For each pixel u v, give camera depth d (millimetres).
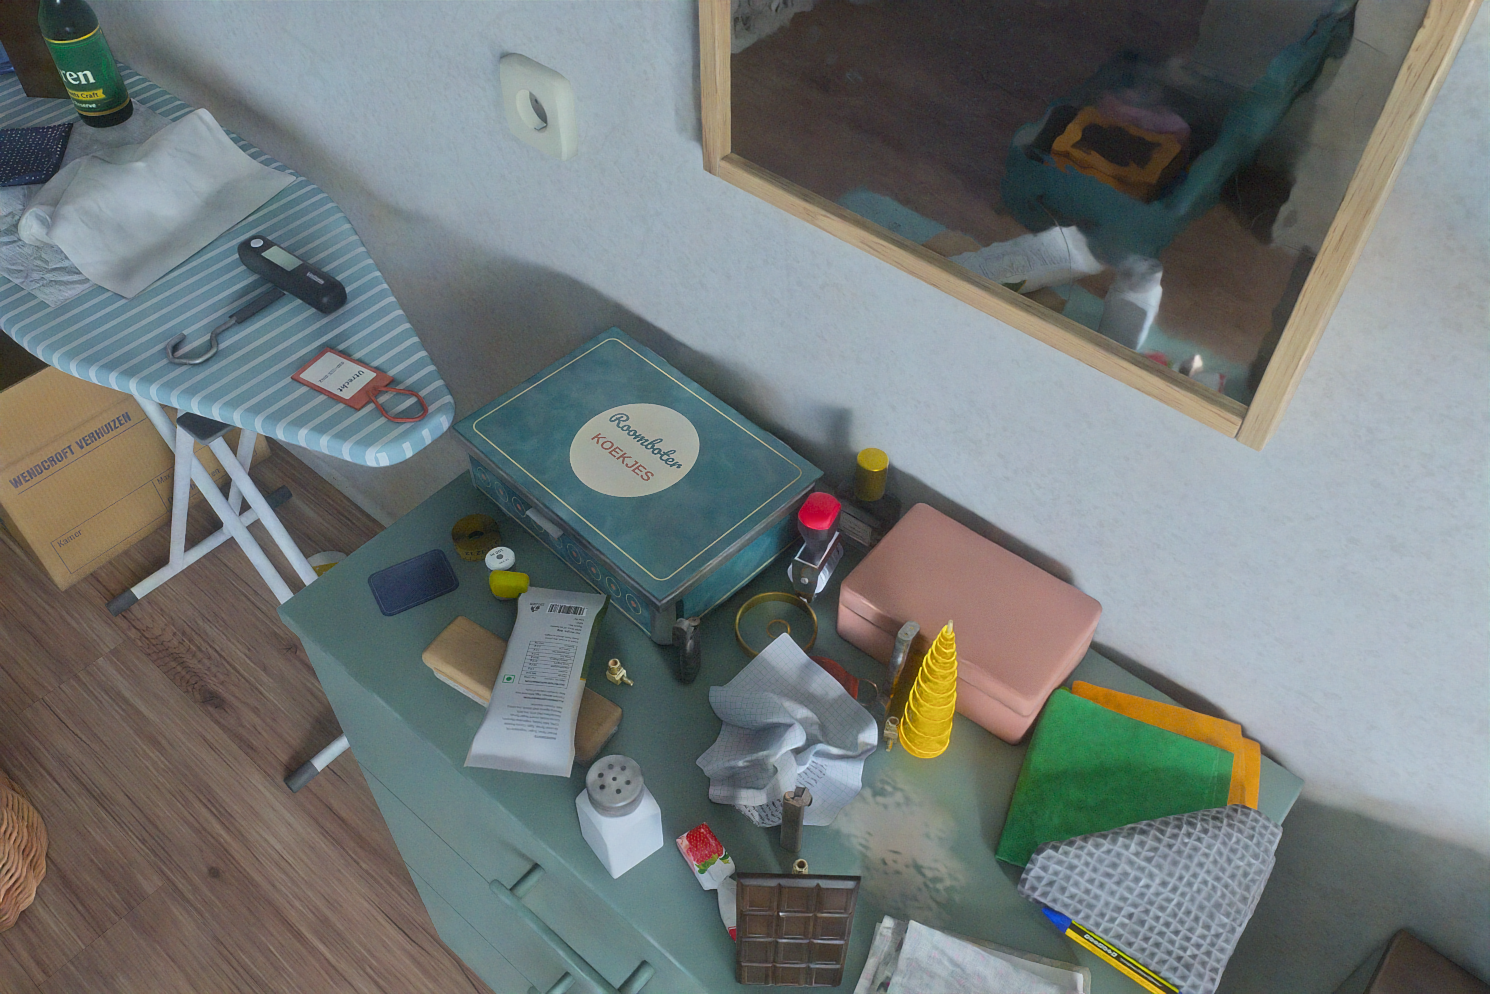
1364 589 824
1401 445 742
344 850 1750
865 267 964
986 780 947
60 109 1454
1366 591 824
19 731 1873
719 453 1065
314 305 1201
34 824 1677
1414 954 961
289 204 1333
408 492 1987
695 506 1025
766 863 900
